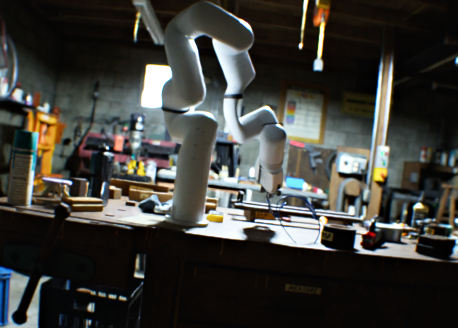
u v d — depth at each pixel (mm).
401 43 4367
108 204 1434
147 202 1386
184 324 1155
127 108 5899
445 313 1159
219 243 1097
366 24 4259
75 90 5892
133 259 1096
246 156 5918
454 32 3083
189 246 1096
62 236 1025
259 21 4357
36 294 2880
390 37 3796
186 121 1213
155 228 1095
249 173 5922
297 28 4360
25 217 1024
